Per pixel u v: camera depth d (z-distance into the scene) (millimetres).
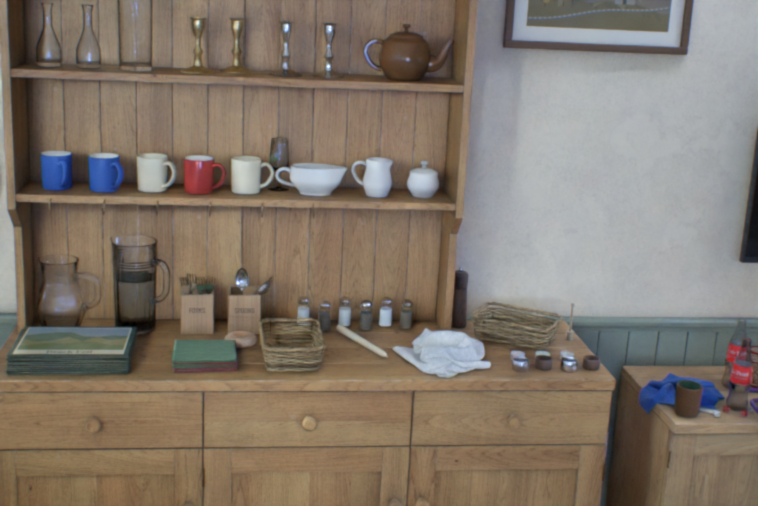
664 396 2969
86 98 2835
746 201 3193
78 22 2782
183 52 2835
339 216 3006
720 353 3308
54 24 2776
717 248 3221
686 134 3114
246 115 2899
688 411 2889
